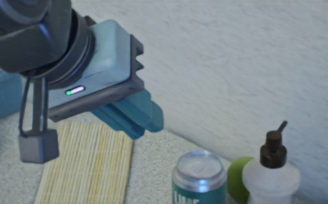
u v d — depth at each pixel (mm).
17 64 675
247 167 987
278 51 1087
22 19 619
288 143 1142
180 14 1183
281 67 1095
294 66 1079
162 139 1259
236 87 1166
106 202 1121
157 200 1138
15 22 619
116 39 703
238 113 1184
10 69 680
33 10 631
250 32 1107
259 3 1076
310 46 1048
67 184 1155
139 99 770
